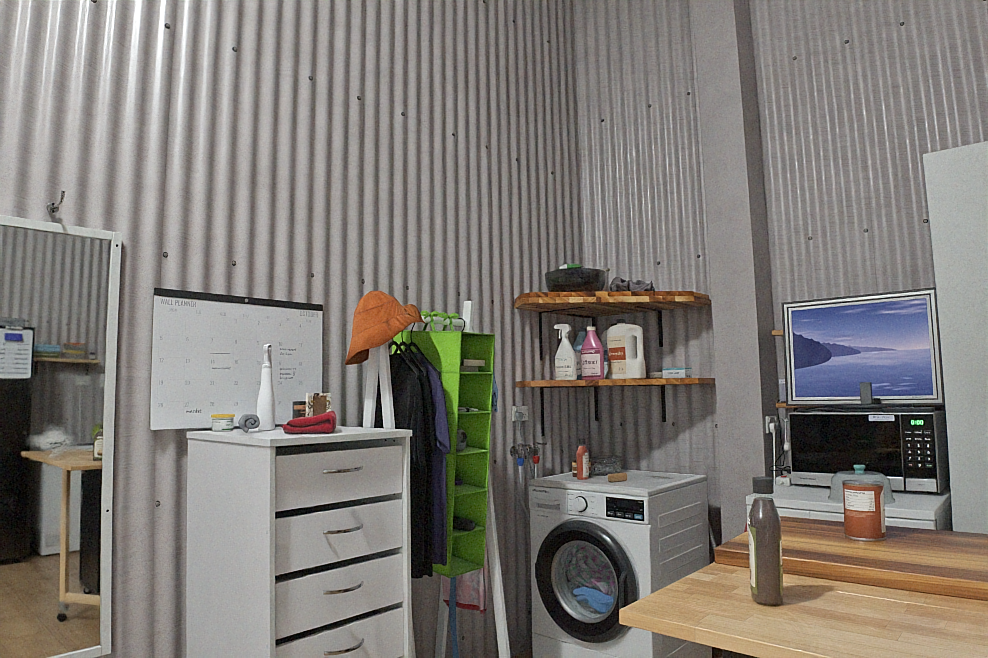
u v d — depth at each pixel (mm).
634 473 3005
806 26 2896
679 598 1000
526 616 3056
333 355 2391
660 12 3434
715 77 2980
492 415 2995
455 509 2356
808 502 2155
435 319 2333
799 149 2898
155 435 1899
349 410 2425
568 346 3017
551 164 3511
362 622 1762
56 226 1715
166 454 1914
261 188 2226
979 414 1975
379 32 2688
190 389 1969
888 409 2298
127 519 1818
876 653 755
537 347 3294
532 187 3378
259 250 2204
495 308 3086
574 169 3679
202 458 1850
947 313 2055
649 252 3402
